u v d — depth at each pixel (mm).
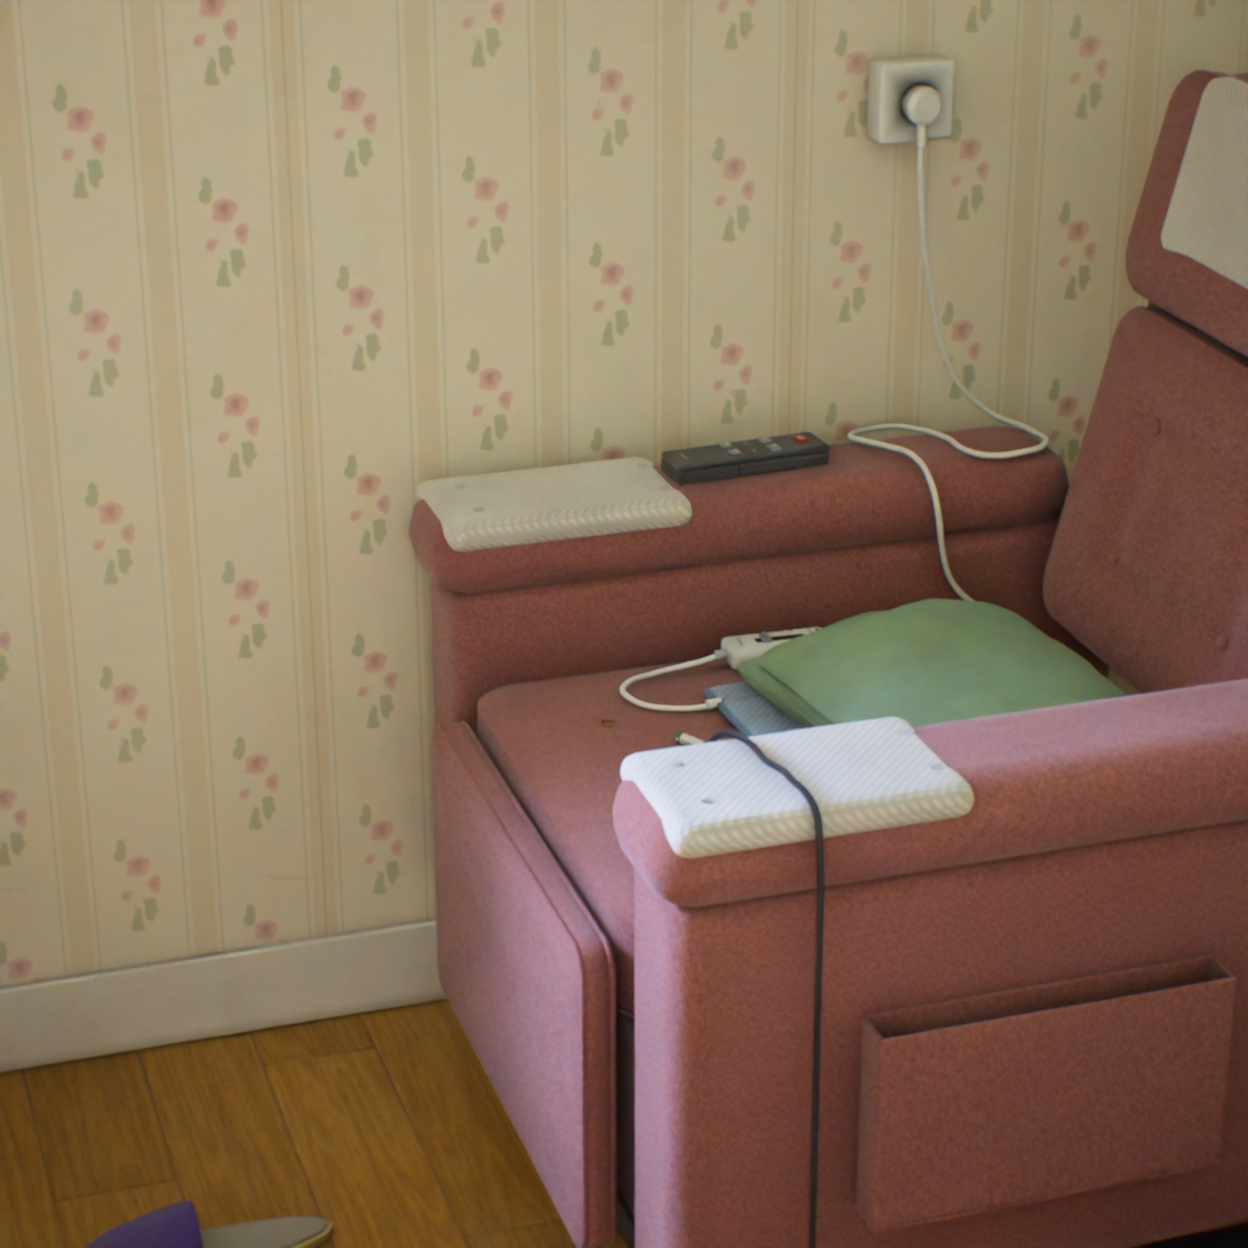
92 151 2719
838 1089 2340
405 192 2831
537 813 2630
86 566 2873
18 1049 3038
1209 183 2704
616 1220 2504
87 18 2671
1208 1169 2499
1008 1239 2457
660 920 2268
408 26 2769
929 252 3035
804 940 2274
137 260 2772
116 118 2715
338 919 3114
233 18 2714
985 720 2370
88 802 2970
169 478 2865
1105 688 2632
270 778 3025
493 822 2629
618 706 2783
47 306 2761
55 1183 2853
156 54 2704
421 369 2906
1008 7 2958
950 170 3007
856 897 2277
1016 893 2322
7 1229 2781
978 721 2368
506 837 2592
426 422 2929
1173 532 2747
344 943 3114
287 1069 3049
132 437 2837
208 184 2766
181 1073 3042
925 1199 2355
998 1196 2378
